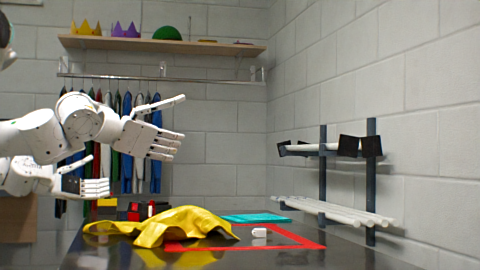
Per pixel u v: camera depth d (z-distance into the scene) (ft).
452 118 5.006
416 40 5.666
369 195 6.510
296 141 9.564
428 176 5.402
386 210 6.225
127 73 11.050
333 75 7.923
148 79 10.220
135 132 4.076
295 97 9.683
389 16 6.264
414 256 5.605
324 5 8.352
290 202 7.747
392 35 6.183
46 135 3.720
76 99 3.886
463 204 4.814
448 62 5.090
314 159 8.634
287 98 10.163
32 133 3.682
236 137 11.474
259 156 11.564
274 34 11.200
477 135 4.645
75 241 4.561
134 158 9.710
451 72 5.039
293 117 9.770
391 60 6.191
